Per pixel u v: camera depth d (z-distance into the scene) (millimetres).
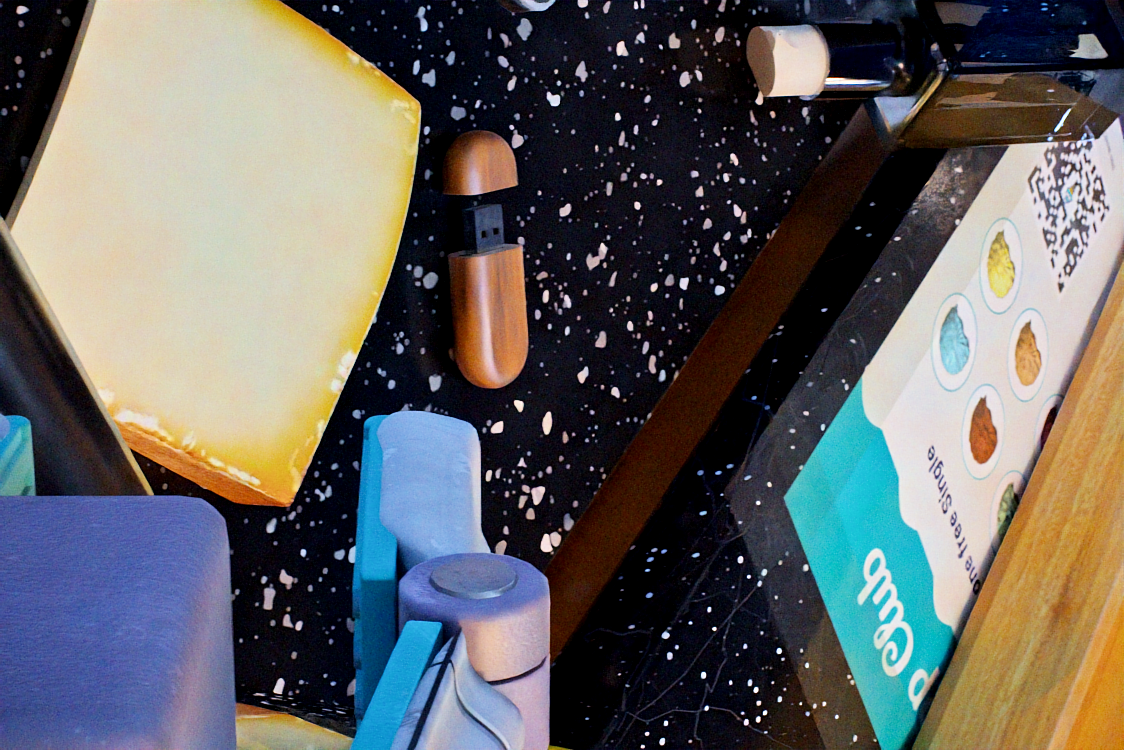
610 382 726
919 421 814
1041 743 795
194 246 561
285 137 581
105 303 543
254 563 605
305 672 623
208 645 153
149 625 146
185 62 560
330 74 592
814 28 769
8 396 368
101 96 543
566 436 710
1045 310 889
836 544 773
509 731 225
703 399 800
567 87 699
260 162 576
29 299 382
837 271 807
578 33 701
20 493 273
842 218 852
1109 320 915
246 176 572
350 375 630
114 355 545
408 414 274
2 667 140
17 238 526
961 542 846
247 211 573
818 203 864
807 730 767
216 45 566
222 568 161
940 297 820
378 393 639
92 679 139
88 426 391
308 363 586
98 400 406
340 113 594
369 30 627
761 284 839
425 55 646
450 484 258
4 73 530
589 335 716
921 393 814
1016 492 879
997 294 856
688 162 753
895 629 810
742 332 821
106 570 153
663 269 745
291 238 582
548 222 696
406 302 646
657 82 736
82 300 539
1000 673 822
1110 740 935
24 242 528
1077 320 912
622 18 719
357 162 598
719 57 763
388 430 270
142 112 551
